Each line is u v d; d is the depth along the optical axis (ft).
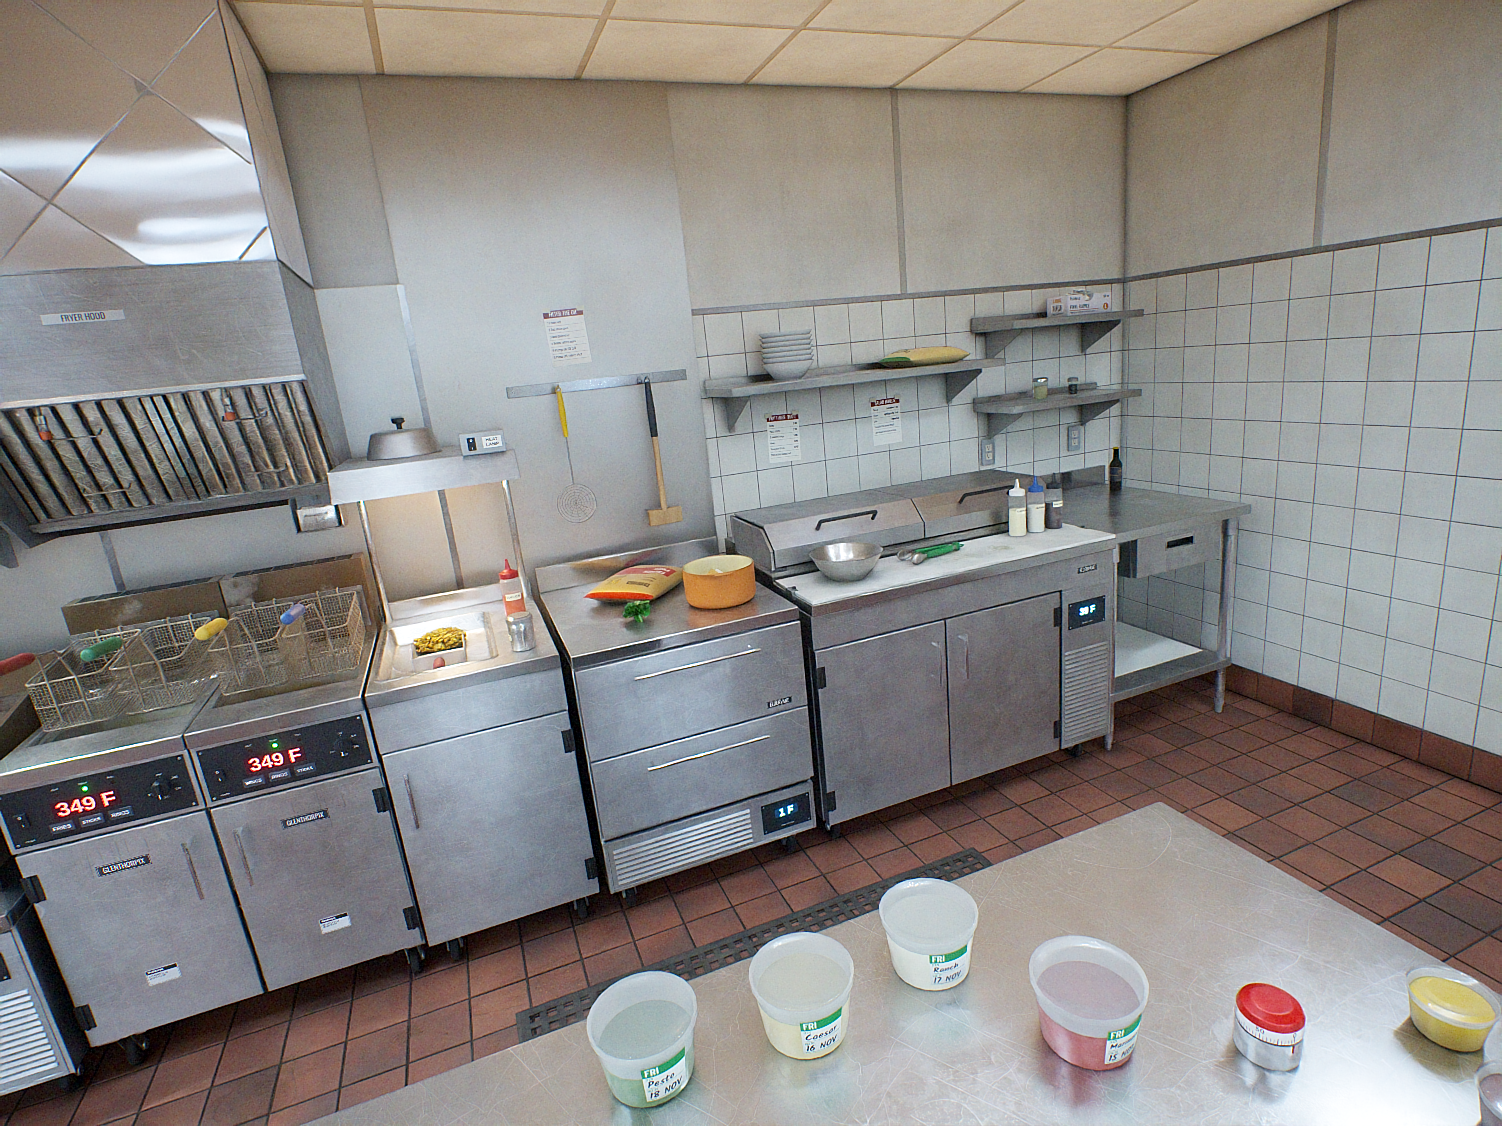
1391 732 9.571
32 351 5.848
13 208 5.647
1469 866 7.578
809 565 8.908
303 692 6.784
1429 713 9.154
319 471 7.983
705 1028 3.023
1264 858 7.999
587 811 8.599
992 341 11.187
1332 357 9.434
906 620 8.387
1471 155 7.828
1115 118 11.388
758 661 7.799
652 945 7.660
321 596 8.009
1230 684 11.580
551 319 9.064
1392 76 8.322
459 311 8.692
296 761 6.514
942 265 10.825
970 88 10.340
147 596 7.545
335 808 6.719
